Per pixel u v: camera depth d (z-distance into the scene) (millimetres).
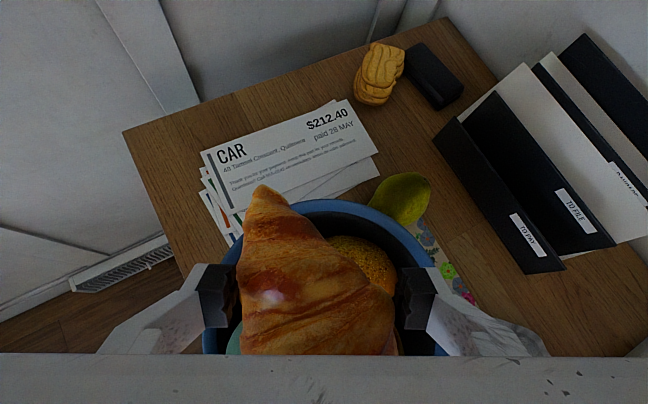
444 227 396
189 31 418
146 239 953
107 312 974
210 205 365
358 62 463
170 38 403
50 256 740
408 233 212
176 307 94
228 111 409
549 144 372
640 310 395
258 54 517
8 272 726
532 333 348
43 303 960
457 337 99
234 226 357
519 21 425
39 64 360
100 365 67
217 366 67
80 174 557
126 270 951
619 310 391
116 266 916
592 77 356
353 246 229
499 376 67
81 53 373
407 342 240
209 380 64
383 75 415
